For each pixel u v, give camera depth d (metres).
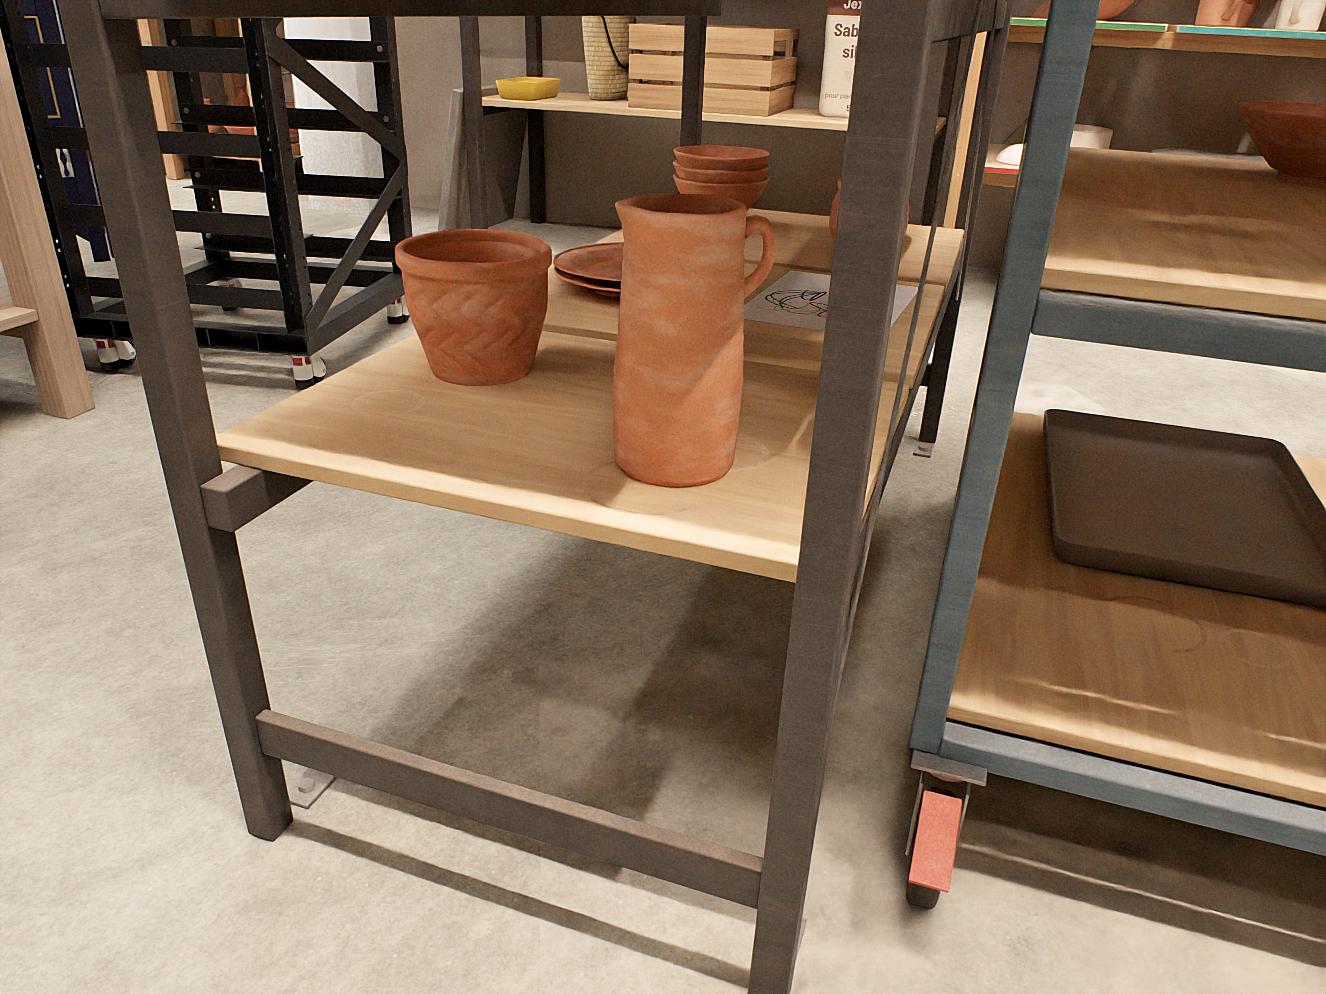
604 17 2.686
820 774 0.614
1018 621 0.910
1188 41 2.107
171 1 0.568
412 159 3.390
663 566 1.307
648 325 0.631
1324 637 0.900
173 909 0.796
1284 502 1.146
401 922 0.793
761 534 0.625
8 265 1.574
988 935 0.798
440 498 0.671
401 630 1.158
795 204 3.004
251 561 1.287
